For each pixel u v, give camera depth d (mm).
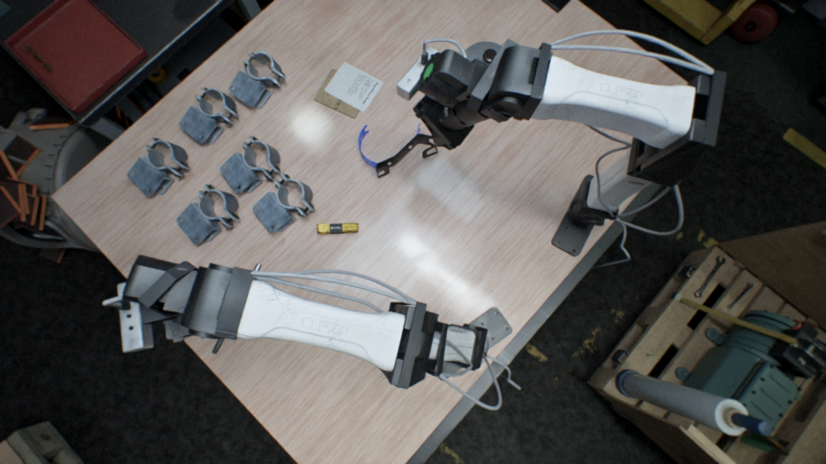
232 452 1635
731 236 1790
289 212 893
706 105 479
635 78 980
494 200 924
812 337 1339
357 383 849
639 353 1560
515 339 867
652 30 1991
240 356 862
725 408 1052
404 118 965
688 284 1609
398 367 431
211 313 406
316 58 997
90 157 1430
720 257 1629
